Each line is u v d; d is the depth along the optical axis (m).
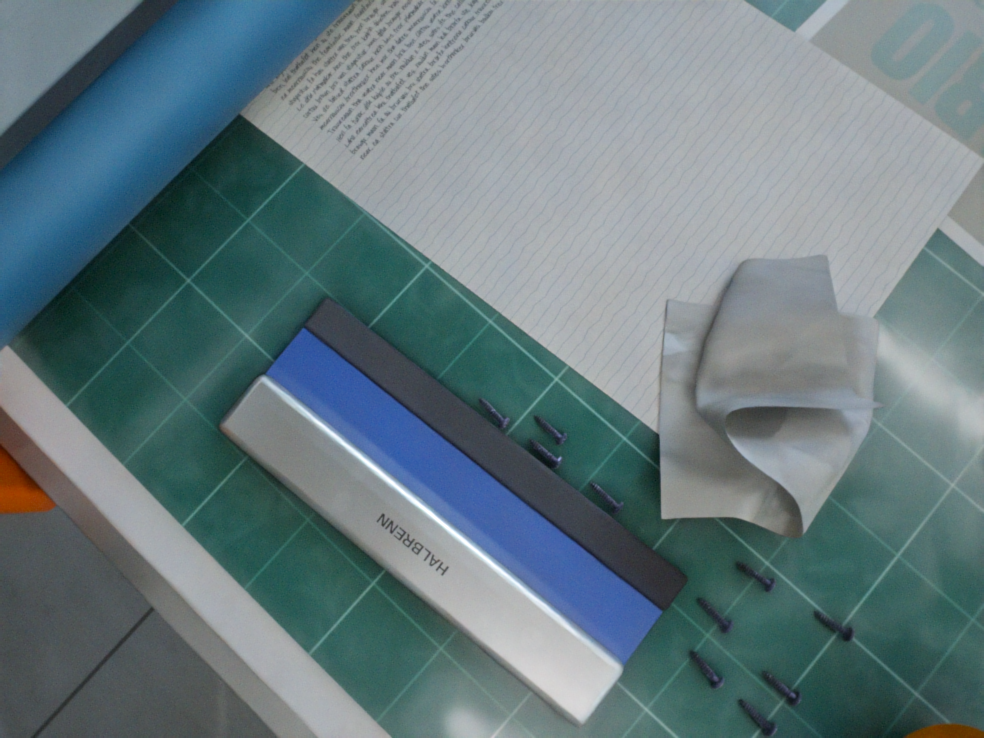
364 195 0.395
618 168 0.393
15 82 0.253
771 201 0.387
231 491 0.369
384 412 0.365
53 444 0.381
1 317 0.323
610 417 0.370
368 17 0.415
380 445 0.362
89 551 1.236
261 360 0.381
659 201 0.389
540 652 0.336
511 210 0.391
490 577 0.342
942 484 0.358
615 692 0.346
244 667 0.373
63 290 0.392
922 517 0.356
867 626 0.347
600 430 0.369
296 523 0.365
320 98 0.407
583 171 0.394
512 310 0.381
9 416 0.401
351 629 0.355
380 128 0.402
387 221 0.392
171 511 0.368
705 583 0.354
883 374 0.369
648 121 0.398
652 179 0.392
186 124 0.333
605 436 0.368
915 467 0.360
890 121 0.392
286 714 0.368
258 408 0.361
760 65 0.401
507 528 0.353
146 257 0.394
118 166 0.321
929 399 0.366
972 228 0.380
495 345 0.378
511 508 0.354
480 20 0.412
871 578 0.351
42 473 0.395
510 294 0.383
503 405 0.373
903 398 0.367
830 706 0.341
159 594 0.381
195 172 0.402
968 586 0.349
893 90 0.396
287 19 0.338
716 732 0.341
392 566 0.345
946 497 0.357
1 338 0.333
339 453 0.355
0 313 0.321
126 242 0.396
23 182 0.302
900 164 0.388
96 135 0.310
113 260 0.394
